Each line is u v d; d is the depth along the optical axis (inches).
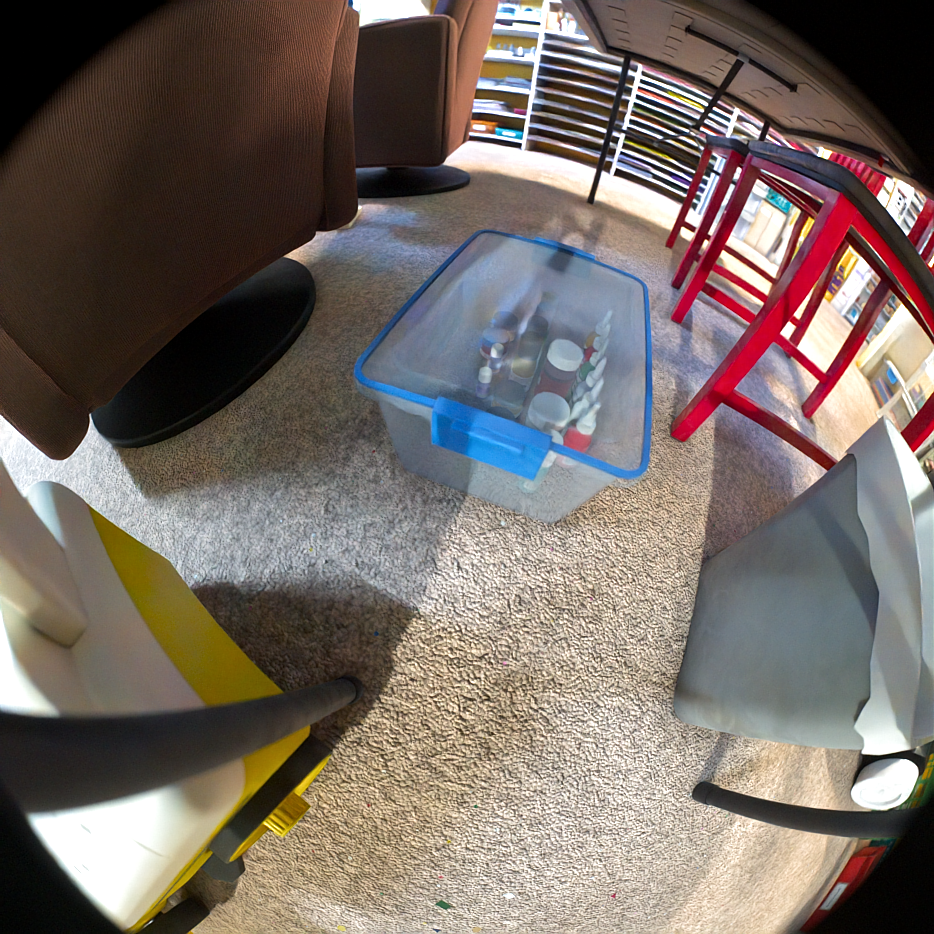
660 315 25.29
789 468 19.02
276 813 6.64
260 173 11.00
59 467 15.03
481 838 9.40
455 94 21.78
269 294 21.32
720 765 10.37
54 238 3.84
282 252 16.92
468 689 12.52
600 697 12.45
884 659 2.86
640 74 29.33
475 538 15.41
